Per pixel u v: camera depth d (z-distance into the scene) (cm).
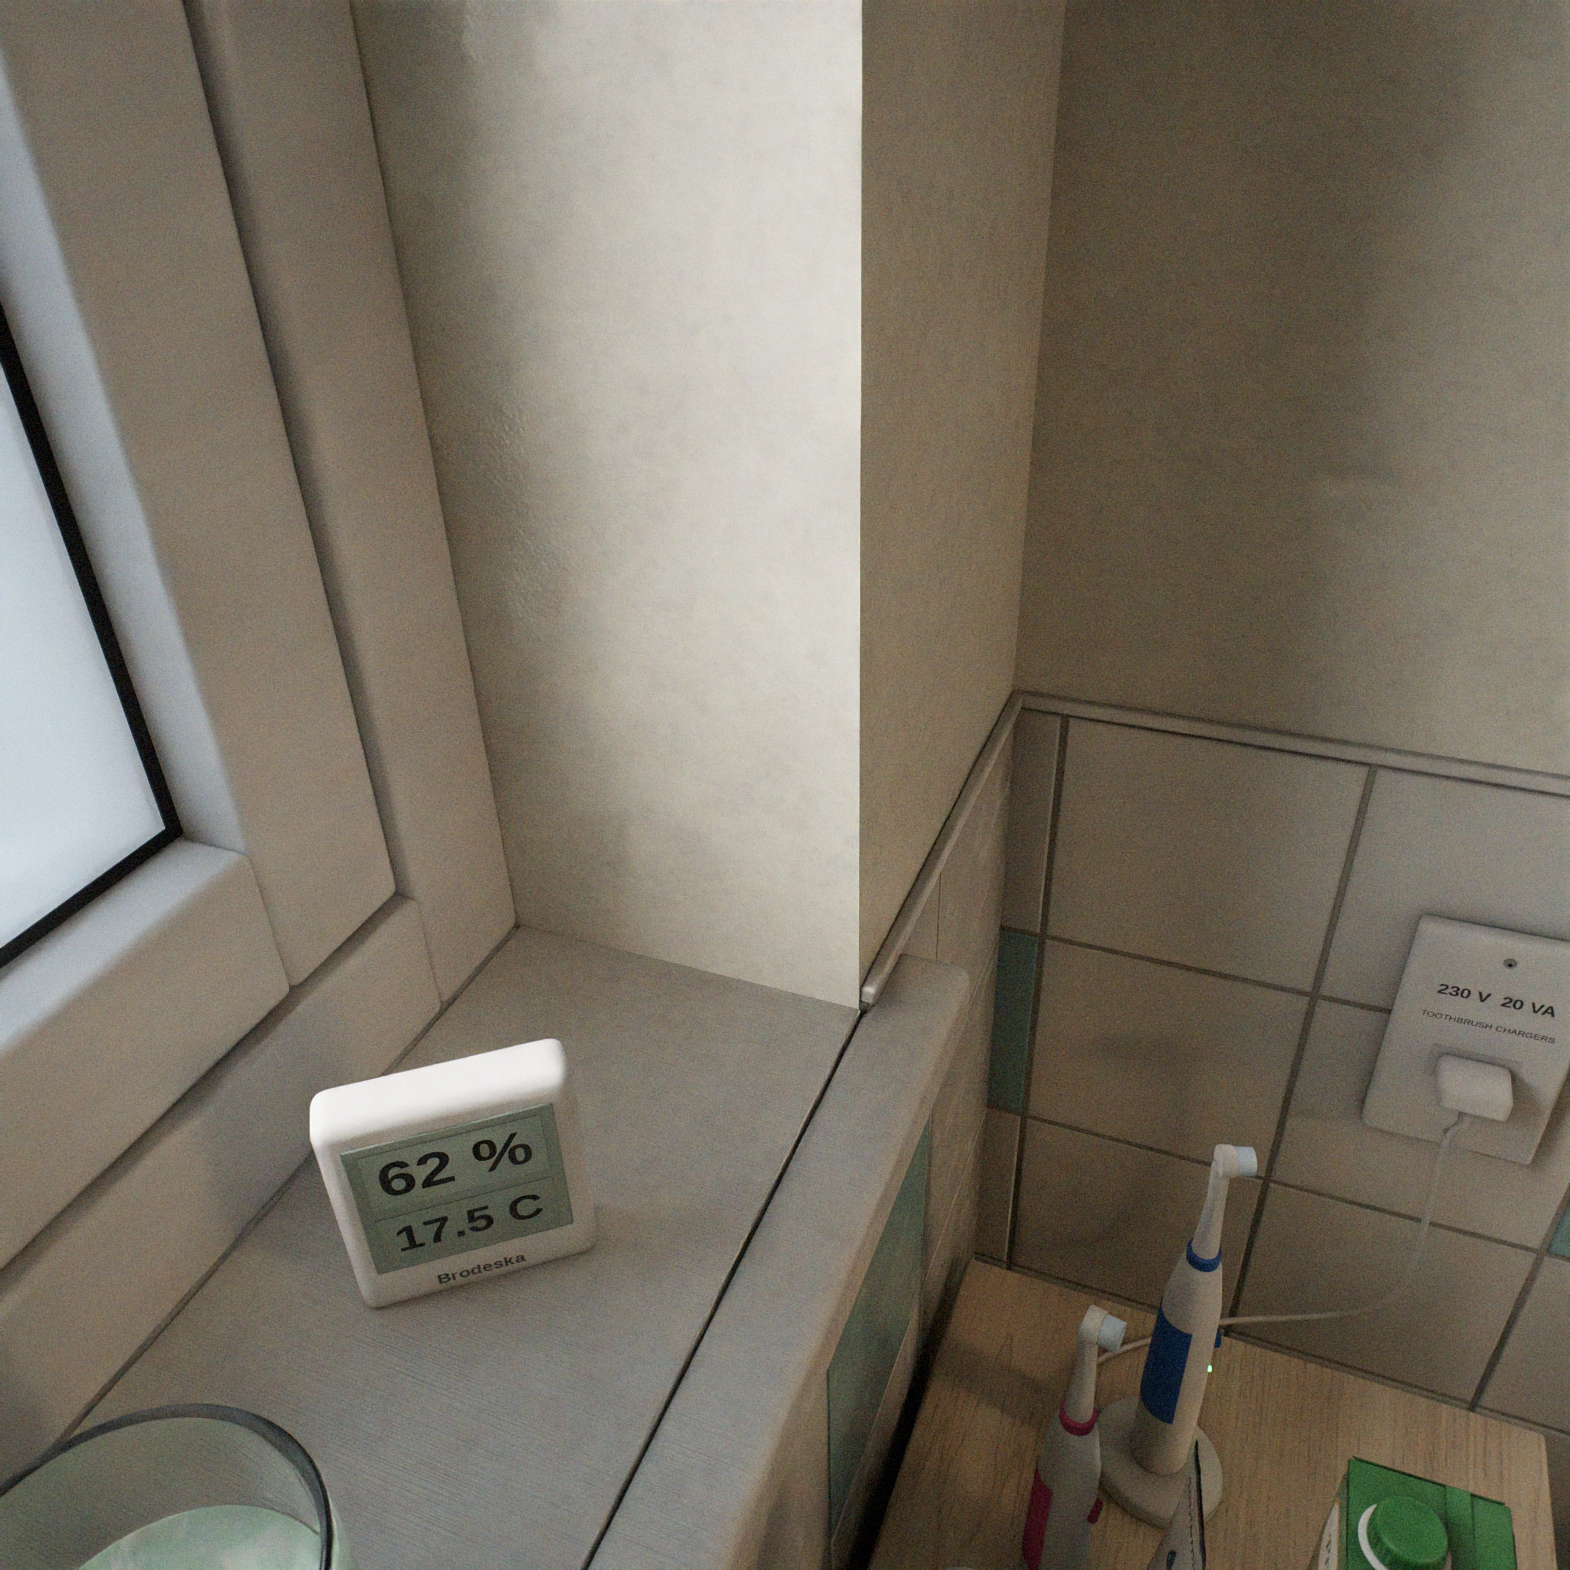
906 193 37.2
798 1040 48.0
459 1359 37.5
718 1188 42.4
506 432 41.8
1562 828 60.5
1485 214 49.7
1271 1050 73.5
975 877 65.3
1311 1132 75.4
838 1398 56.9
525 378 40.5
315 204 36.2
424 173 38.2
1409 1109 70.4
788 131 33.7
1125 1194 83.8
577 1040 48.4
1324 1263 80.4
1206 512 59.6
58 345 31.6
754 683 43.3
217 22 32.2
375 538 41.1
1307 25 48.7
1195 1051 75.6
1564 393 51.8
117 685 36.9
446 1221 37.4
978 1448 71.6
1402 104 48.9
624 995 50.4
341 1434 35.7
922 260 39.8
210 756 37.8
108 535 34.5
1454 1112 69.5
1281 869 67.2
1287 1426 72.1
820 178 34.0
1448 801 61.9
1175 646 63.5
